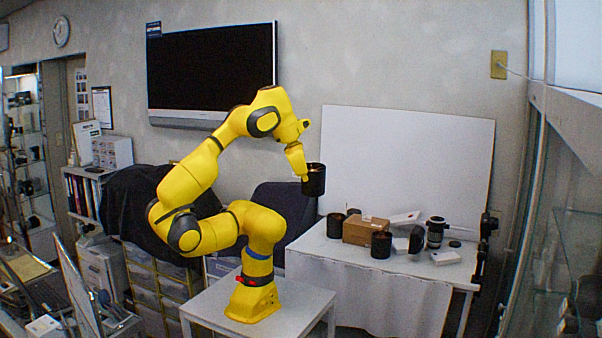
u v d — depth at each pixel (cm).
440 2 156.4
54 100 331.5
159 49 223.7
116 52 257.0
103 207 243.1
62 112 342.0
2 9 299.3
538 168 93.6
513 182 160.4
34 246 328.4
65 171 262.7
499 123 157.8
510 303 104.8
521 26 142.3
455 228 166.9
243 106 127.5
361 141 188.9
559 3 79.8
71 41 281.6
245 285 141.4
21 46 328.2
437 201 176.2
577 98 50.1
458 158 168.6
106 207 243.6
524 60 145.6
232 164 230.5
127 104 262.5
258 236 133.0
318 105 196.6
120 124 270.9
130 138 264.5
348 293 161.4
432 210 177.9
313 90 195.9
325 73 190.7
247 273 142.2
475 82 158.6
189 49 213.1
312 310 144.5
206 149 118.8
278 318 139.7
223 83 207.7
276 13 194.4
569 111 56.4
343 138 192.9
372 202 191.3
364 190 192.2
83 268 280.0
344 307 163.5
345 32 180.7
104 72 267.8
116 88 264.7
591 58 79.3
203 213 210.1
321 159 200.1
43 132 326.4
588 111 42.8
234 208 137.8
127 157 264.4
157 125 240.7
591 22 76.7
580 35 79.3
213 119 217.0
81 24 271.0
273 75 193.3
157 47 224.1
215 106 213.8
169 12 226.4
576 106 50.7
